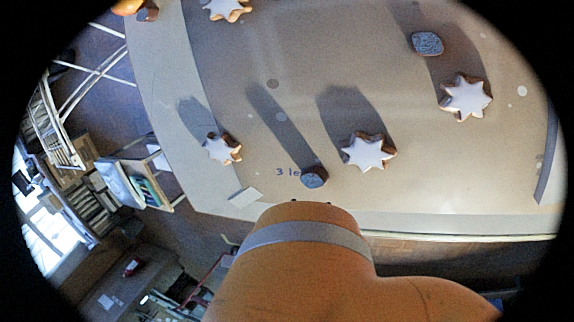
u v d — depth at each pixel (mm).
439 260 1393
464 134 196
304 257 91
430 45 141
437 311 56
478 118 179
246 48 212
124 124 1530
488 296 1208
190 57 237
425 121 206
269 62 217
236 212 408
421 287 72
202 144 316
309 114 245
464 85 158
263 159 307
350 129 241
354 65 194
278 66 218
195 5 183
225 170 345
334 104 228
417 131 216
